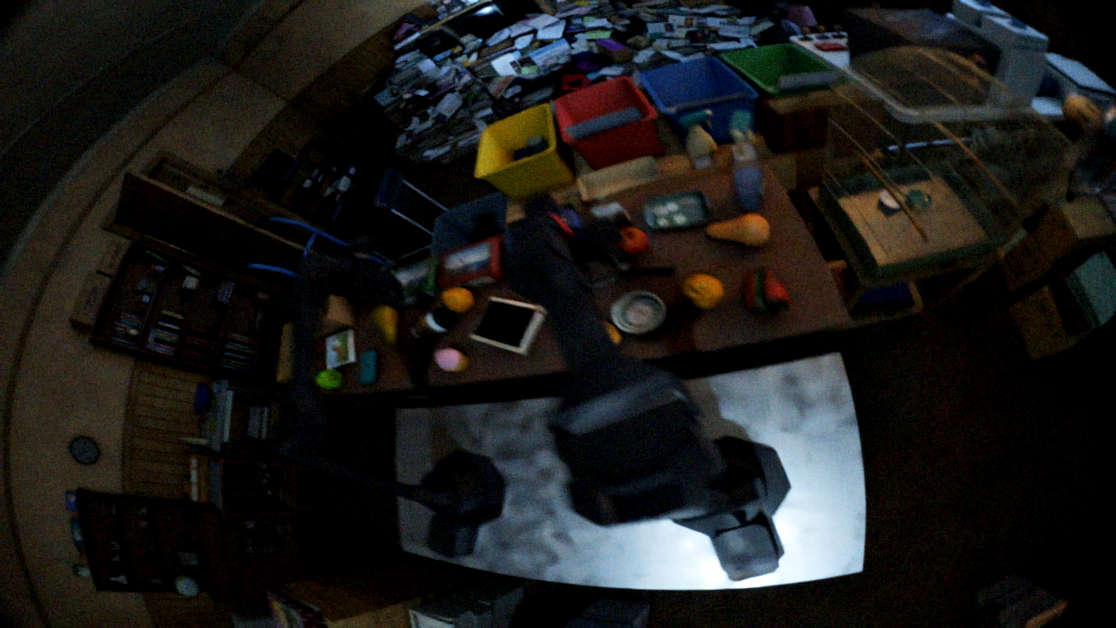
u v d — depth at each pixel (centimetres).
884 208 55.1
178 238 189.6
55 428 85.4
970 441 65.0
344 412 218.7
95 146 111.8
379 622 84.0
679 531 49.6
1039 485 35.7
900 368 90.6
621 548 52.5
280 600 74.2
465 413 79.1
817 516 39.9
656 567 48.1
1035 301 50.6
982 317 74.9
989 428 61.5
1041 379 50.9
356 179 374.0
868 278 54.9
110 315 142.9
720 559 43.5
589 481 20.5
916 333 90.5
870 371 96.6
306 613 69.3
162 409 167.9
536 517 62.1
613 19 192.2
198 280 197.4
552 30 206.2
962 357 77.0
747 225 55.4
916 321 91.6
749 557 38.5
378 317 92.7
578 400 25.1
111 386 136.0
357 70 280.4
